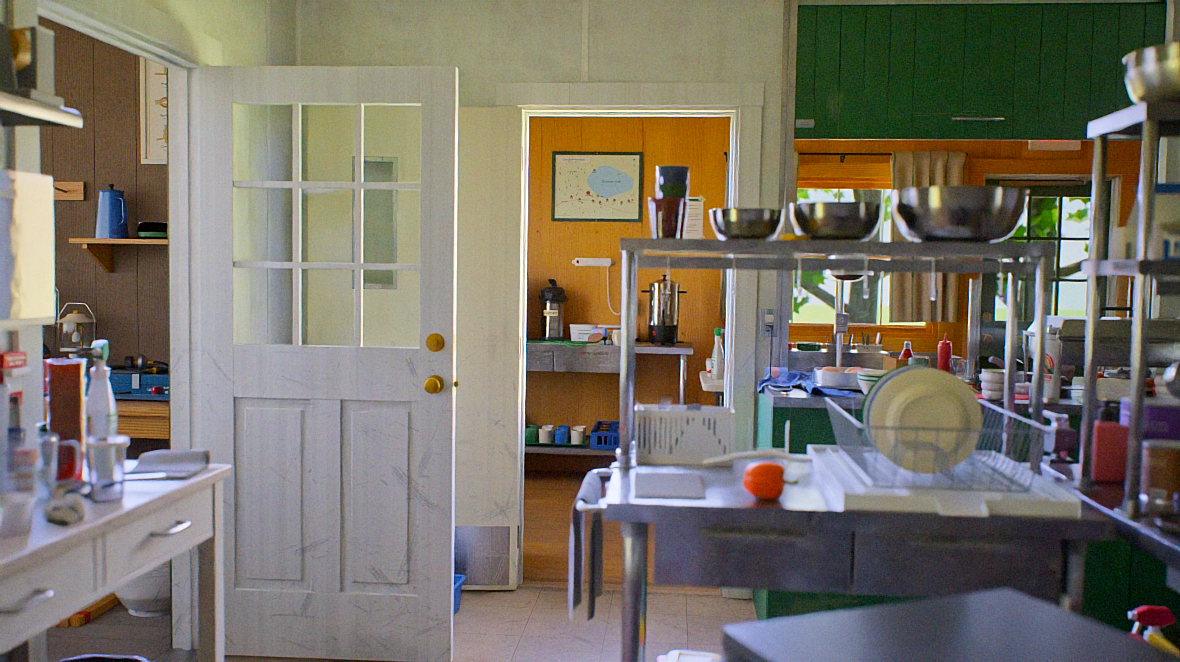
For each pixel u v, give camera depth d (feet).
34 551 5.397
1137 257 6.282
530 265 21.707
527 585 13.799
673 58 13.121
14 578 5.331
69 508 5.916
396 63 13.463
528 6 13.258
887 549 6.312
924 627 4.525
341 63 13.532
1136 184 20.413
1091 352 6.999
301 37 13.563
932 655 4.189
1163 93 6.382
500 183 13.173
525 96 13.268
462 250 13.199
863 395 11.469
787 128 12.864
